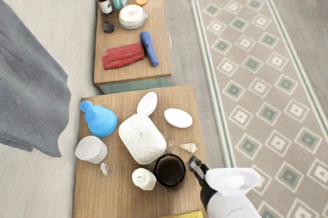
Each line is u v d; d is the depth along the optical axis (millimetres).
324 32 1769
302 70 1635
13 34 336
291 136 1436
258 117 1510
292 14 1877
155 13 983
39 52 405
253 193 1313
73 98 703
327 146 1391
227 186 336
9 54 323
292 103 1532
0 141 326
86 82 833
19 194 419
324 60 1660
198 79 1684
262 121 1495
